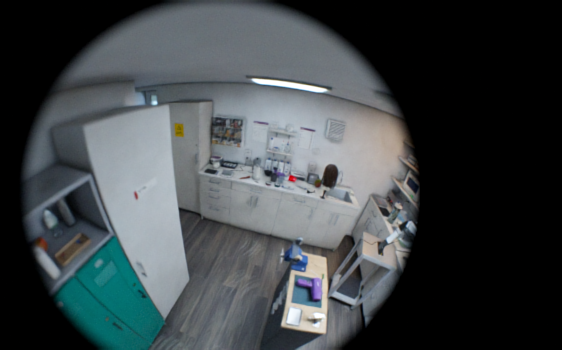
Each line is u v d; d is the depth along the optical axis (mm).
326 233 2334
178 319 1653
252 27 206
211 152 2958
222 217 2905
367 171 2139
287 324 920
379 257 1246
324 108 2010
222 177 2505
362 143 1998
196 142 2489
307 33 188
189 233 2828
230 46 341
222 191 2648
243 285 2066
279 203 2419
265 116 2383
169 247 1442
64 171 660
